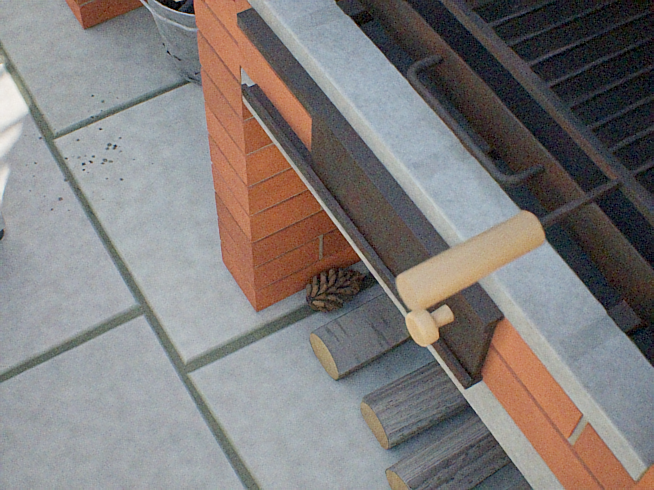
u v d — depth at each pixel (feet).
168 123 5.888
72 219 5.500
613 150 2.224
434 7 3.143
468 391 3.113
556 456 2.745
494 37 2.408
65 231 5.456
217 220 5.514
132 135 5.834
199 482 4.686
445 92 2.925
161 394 4.934
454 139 2.862
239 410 4.897
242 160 4.176
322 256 5.144
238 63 3.663
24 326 5.125
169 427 4.838
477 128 2.854
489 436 4.563
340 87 2.963
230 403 4.917
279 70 3.136
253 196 4.369
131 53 6.200
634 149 2.842
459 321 2.836
